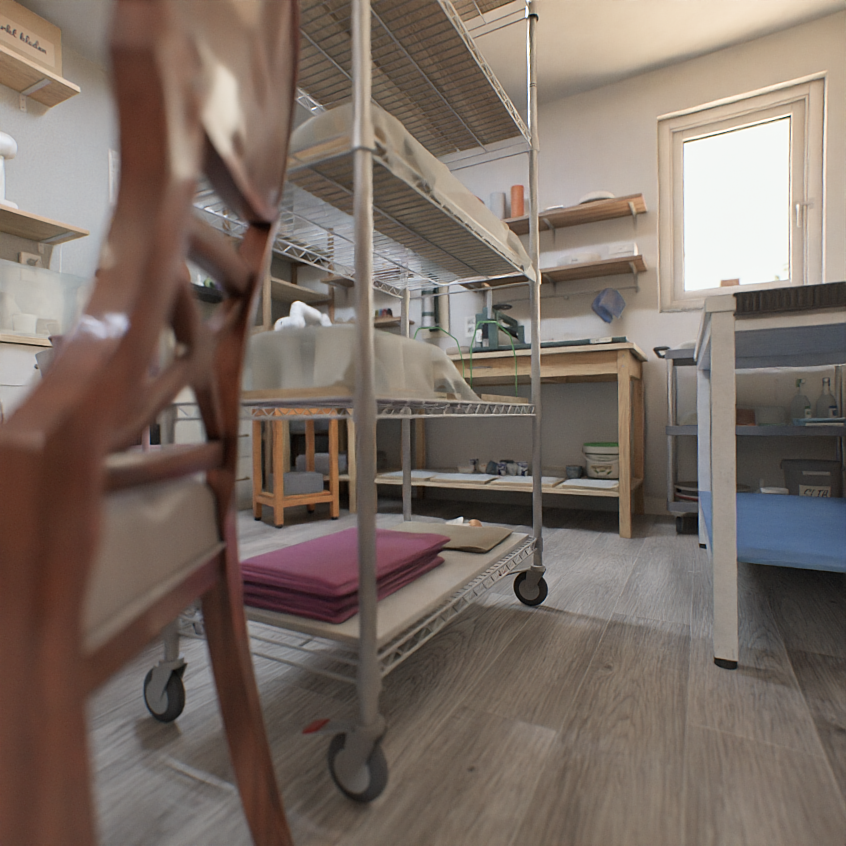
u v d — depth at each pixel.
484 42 2.645
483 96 1.305
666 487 2.881
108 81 2.837
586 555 2.064
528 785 0.785
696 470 2.811
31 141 2.508
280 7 0.478
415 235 1.199
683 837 0.691
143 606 0.406
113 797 0.773
